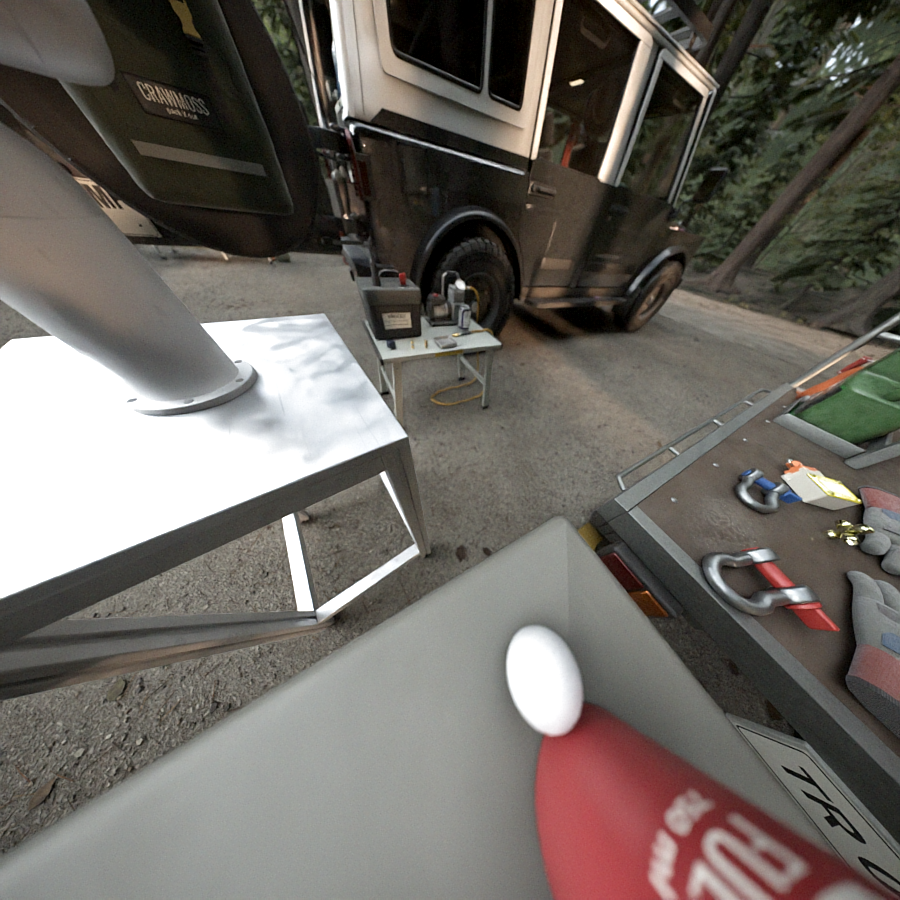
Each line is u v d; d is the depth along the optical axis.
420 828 0.095
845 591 0.319
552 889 0.085
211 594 0.676
